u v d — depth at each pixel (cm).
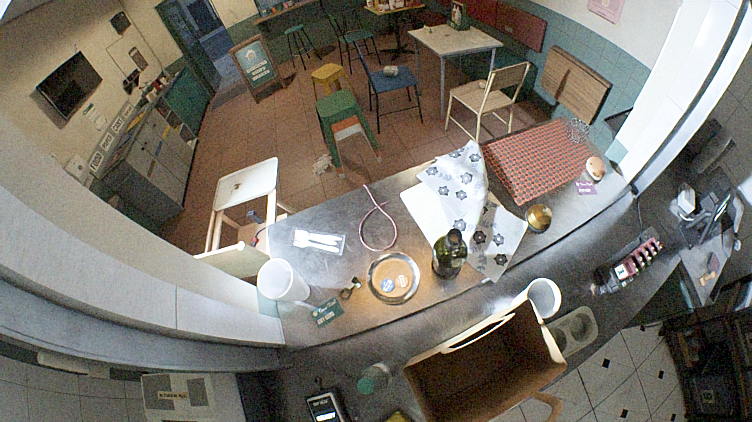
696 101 27.8
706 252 42.2
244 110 311.1
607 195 62.5
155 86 244.9
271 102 303.8
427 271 63.2
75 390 45.2
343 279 65.9
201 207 227.0
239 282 51.9
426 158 204.7
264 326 53.9
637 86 99.8
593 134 161.4
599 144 158.7
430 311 60.9
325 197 201.9
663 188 60.6
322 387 54.5
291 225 77.7
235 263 94.6
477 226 64.6
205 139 297.6
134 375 90.4
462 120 221.8
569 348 44.5
